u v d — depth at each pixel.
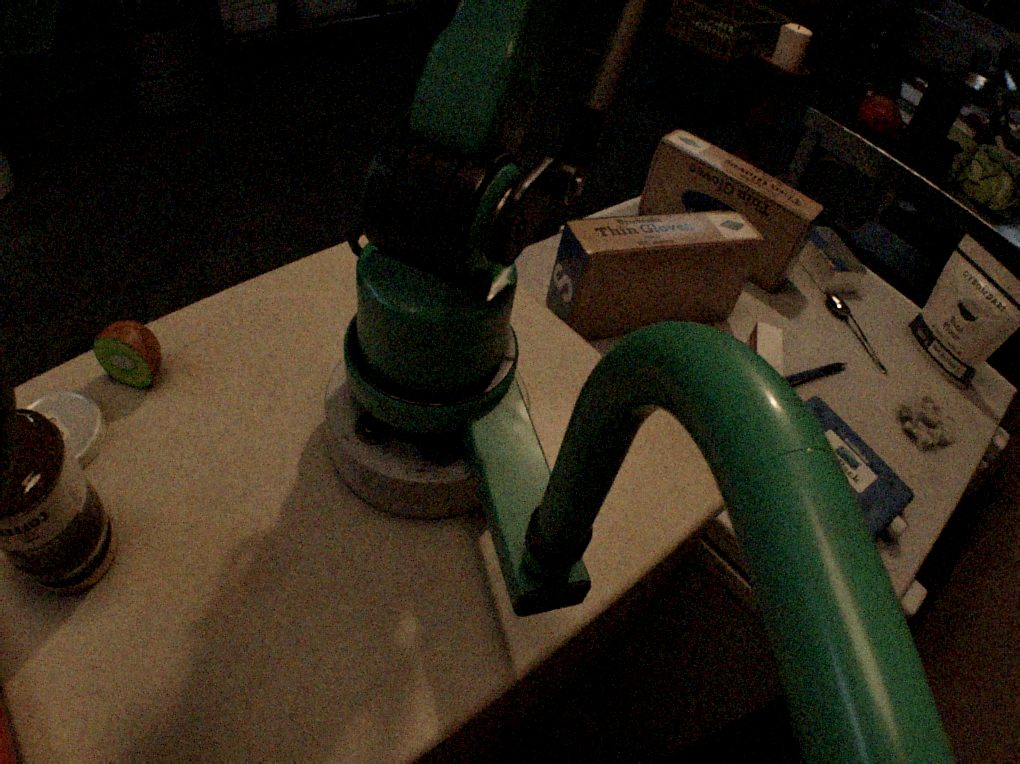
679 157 0.776
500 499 0.357
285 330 0.538
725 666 0.661
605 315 0.669
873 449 0.651
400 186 0.300
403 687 0.369
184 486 0.432
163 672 0.349
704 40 2.851
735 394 0.135
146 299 1.827
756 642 0.602
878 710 0.089
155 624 0.367
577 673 0.729
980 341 0.691
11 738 0.291
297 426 0.478
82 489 0.341
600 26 3.956
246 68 2.937
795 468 0.118
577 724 1.060
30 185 2.153
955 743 0.352
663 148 0.783
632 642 0.795
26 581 0.365
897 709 0.088
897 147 1.217
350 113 2.696
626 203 0.886
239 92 2.752
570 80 3.230
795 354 0.730
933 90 1.115
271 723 0.343
